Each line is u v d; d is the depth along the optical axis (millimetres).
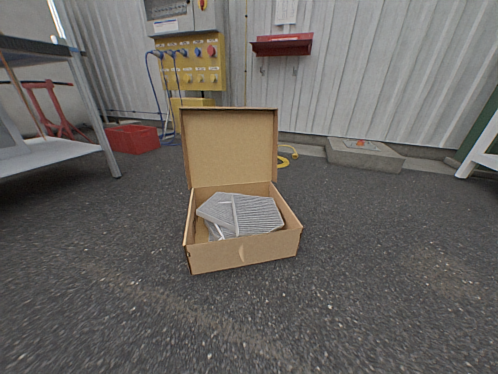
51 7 693
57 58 811
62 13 716
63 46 724
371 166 1374
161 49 1738
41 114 1516
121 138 1537
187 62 1709
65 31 737
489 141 1102
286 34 1631
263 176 821
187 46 1636
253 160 784
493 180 1271
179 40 1635
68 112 2066
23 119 1735
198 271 544
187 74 1762
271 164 811
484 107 1335
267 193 872
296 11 1526
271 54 1751
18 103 1675
